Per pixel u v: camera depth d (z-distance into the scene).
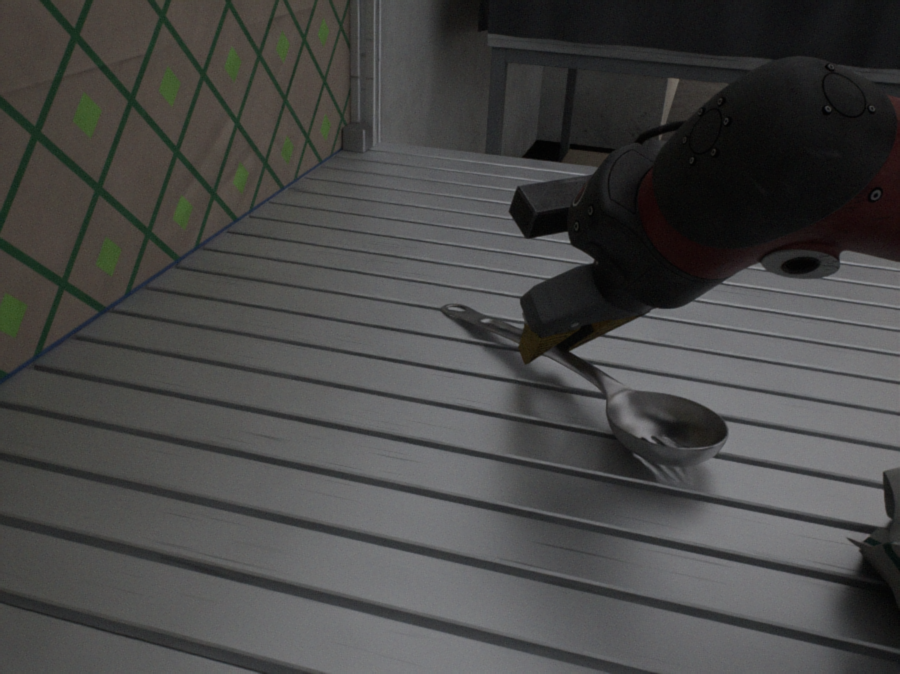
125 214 0.822
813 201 0.429
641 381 0.743
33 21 0.667
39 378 0.706
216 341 0.775
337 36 1.247
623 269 0.548
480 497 0.593
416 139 2.386
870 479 0.632
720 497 0.606
